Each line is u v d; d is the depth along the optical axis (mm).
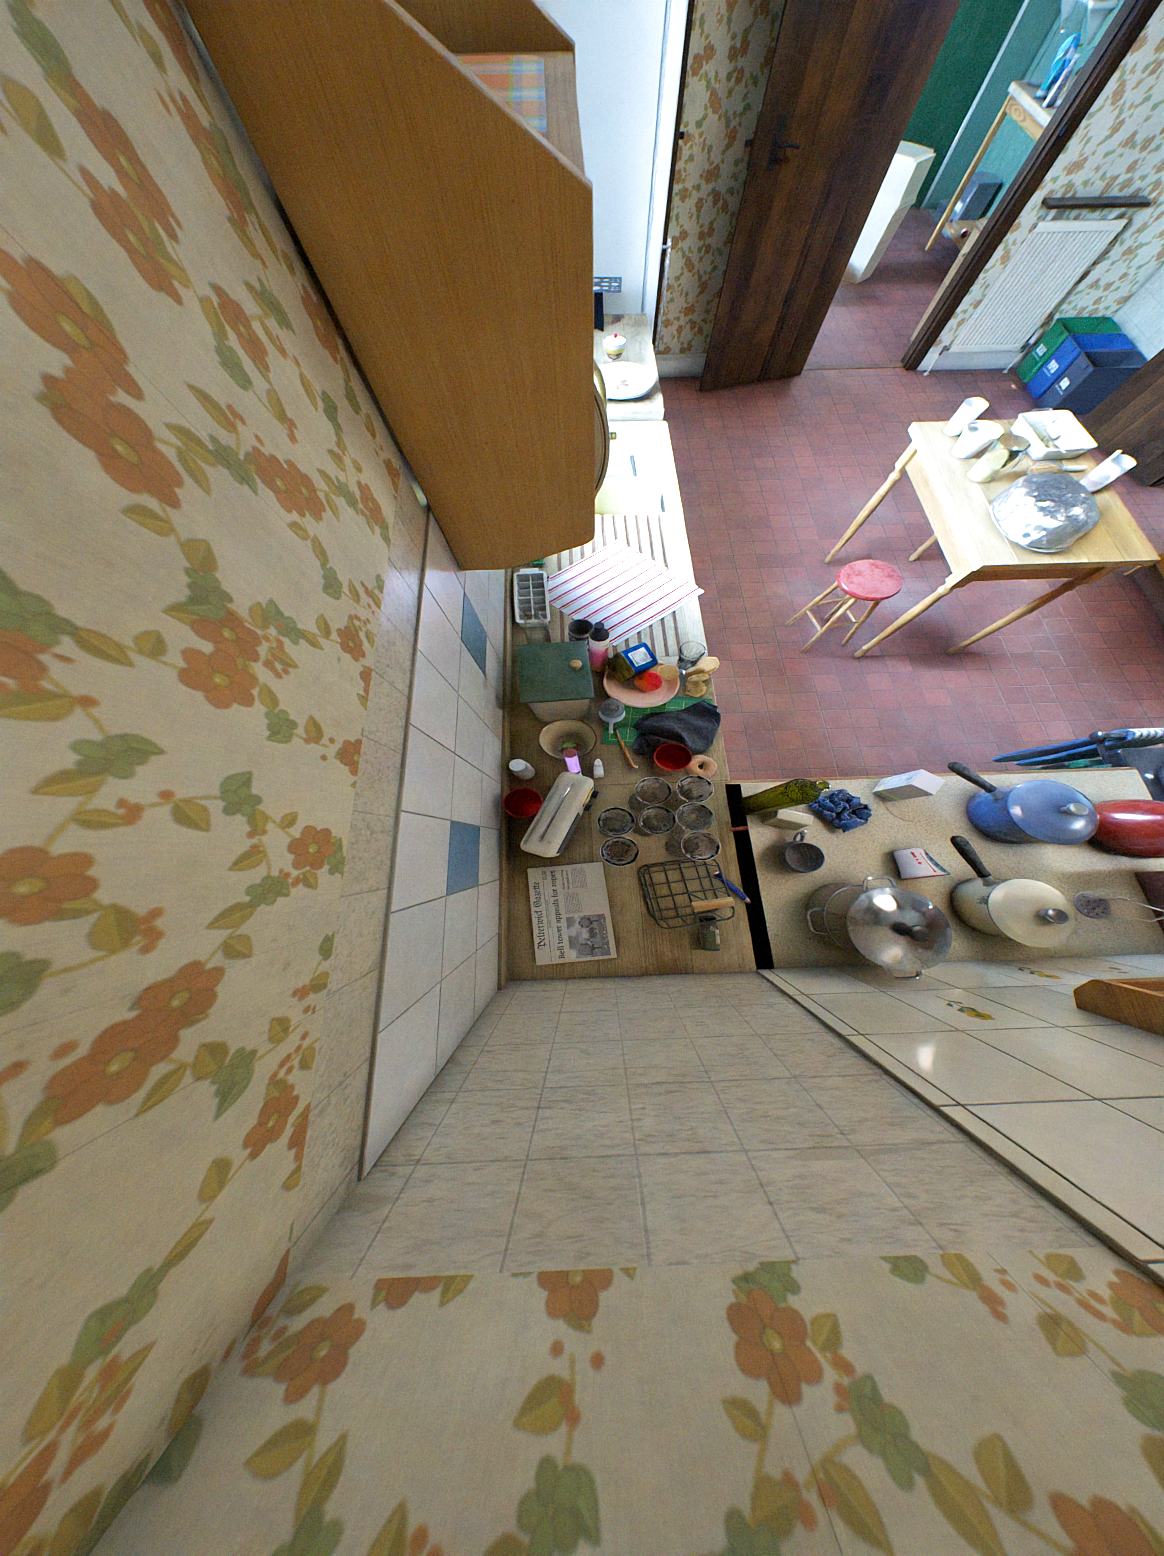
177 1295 194
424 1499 168
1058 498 1314
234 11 234
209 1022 218
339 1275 259
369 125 272
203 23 237
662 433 1445
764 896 885
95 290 185
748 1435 183
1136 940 853
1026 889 785
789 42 1622
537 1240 278
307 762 305
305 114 267
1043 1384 196
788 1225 282
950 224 3317
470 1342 221
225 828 234
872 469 2598
